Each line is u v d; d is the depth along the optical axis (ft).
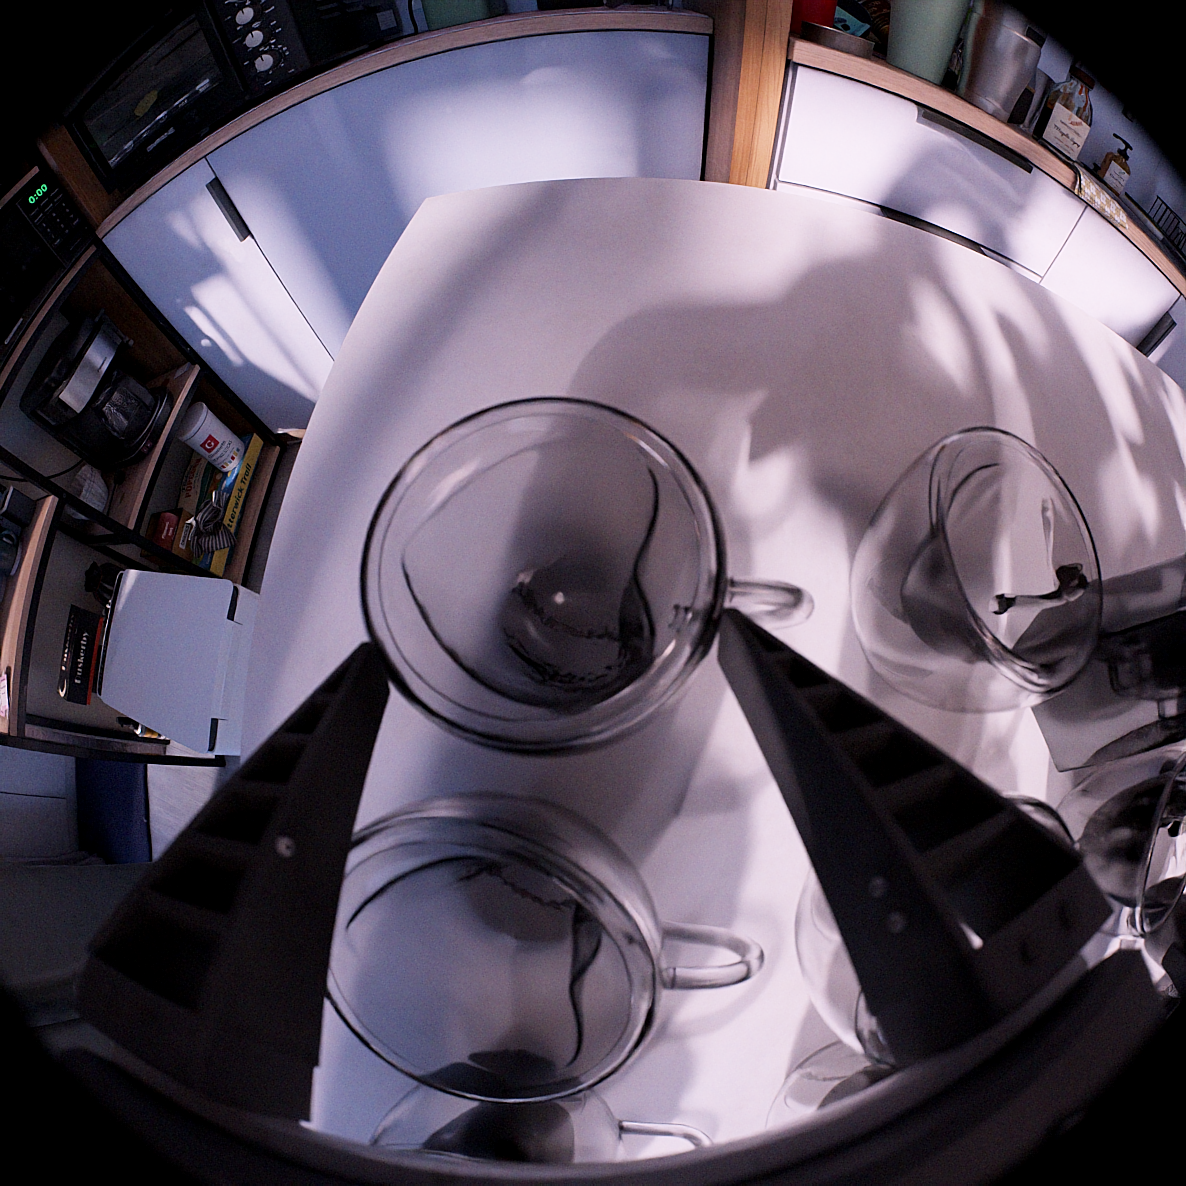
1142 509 0.628
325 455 0.756
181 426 2.716
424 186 1.613
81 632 1.730
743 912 0.515
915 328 0.785
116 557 2.542
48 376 1.142
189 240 1.470
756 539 0.661
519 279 0.858
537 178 1.631
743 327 0.784
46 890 0.759
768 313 0.795
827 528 0.660
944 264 0.875
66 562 2.007
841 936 0.193
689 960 0.498
